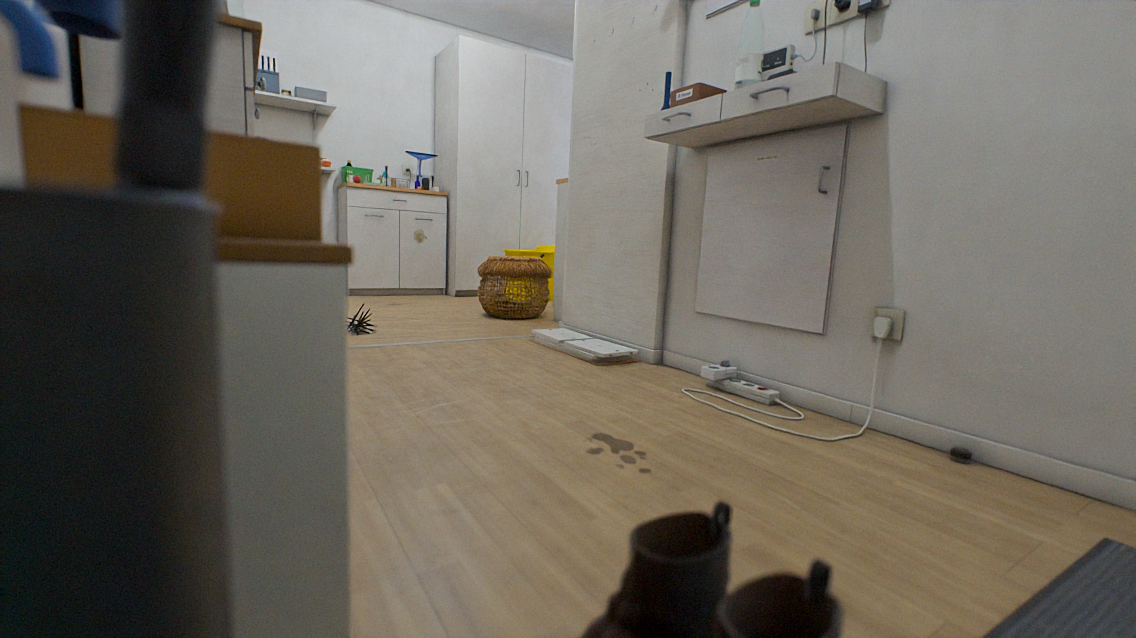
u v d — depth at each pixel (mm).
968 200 1223
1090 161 1046
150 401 218
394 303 3695
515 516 876
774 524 890
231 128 1099
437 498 925
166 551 230
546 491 971
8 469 178
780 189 1633
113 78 987
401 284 4200
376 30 4222
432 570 722
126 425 209
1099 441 1049
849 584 735
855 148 1441
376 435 1207
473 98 4143
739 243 1773
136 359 211
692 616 483
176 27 239
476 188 4263
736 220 1781
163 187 246
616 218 2282
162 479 226
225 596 284
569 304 2633
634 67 2145
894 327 1361
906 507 975
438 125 4495
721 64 1825
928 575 765
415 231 4201
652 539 535
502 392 1605
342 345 491
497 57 4204
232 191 486
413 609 644
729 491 1006
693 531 548
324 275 474
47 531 188
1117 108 1011
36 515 185
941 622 666
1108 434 1037
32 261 177
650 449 1200
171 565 234
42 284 180
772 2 1646
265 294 450
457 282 4288
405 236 4163
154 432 221
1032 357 1133
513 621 632
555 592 689
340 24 4075
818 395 1547
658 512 912
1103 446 1044
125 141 239
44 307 181
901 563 792
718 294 1859
